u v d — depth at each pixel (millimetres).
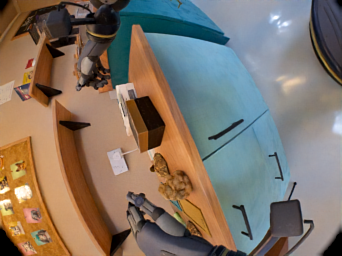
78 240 330
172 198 223
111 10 108
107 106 697
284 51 407
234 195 260
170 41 384
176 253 75
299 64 361
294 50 357
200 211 241
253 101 479
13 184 251
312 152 375
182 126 242
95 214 405
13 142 325
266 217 279
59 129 398
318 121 335
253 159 340
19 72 437
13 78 401
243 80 511
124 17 327
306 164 409
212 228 215
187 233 98
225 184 262
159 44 352
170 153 316
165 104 252
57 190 400
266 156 383
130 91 465
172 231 97
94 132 611
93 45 151
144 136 268
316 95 324
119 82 714
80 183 423
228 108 369
